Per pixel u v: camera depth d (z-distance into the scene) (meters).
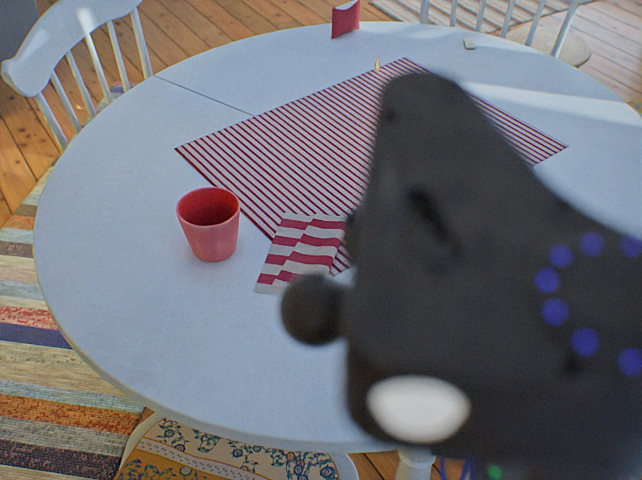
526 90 1.616
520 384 0.208
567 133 1.482
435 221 0.272
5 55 3.141
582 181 1.357
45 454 1.746
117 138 1.475
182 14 3.674
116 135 1.483
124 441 1.772
